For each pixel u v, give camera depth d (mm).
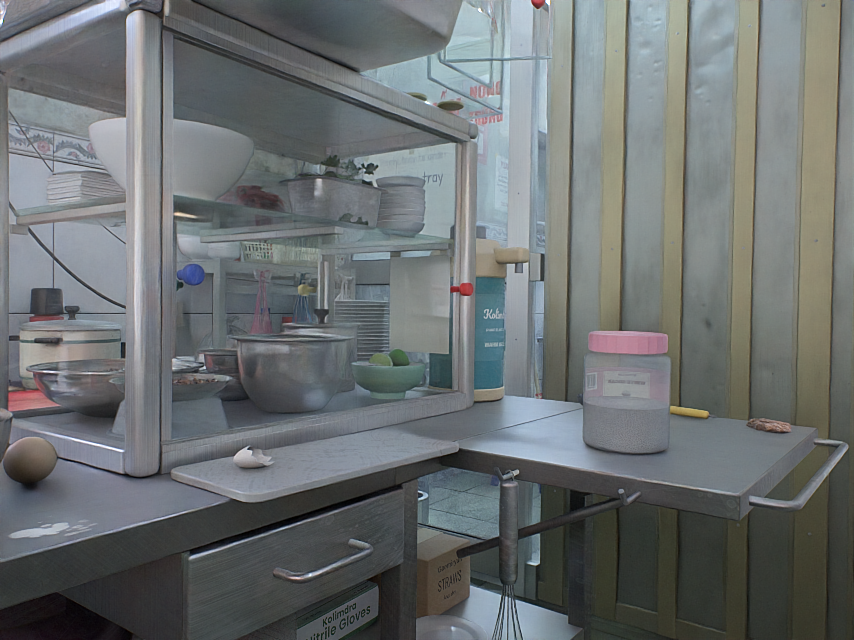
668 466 753
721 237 1681
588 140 1878
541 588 1957
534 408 1171
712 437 929
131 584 615
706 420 1071
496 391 1248
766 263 1624
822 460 1547
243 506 615
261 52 777
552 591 1933
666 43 1752
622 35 1806
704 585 1711
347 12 728
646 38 1785
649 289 1784
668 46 1738
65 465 723
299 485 626
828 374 1537
